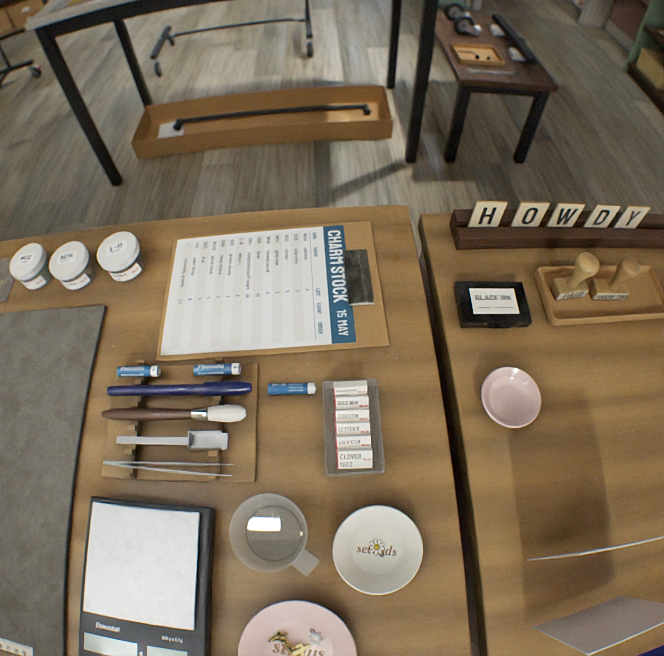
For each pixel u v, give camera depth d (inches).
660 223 17.96
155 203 69.76
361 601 11.64
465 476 13.93
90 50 108.39
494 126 79.02
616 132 79.95
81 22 45.40
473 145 75.66
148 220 67.76
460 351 15.92
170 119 82.69
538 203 16.77
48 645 10.22
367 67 91.19
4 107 95.60
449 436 17.80
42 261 17.20
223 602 11.63
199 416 13.84
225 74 91.80
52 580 11.44
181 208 68.79
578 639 8.43
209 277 17.76
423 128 78.30
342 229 18.89
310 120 79.90
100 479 13.61
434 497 13.26
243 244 18.61
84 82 96.65
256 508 13.22
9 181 76.77
